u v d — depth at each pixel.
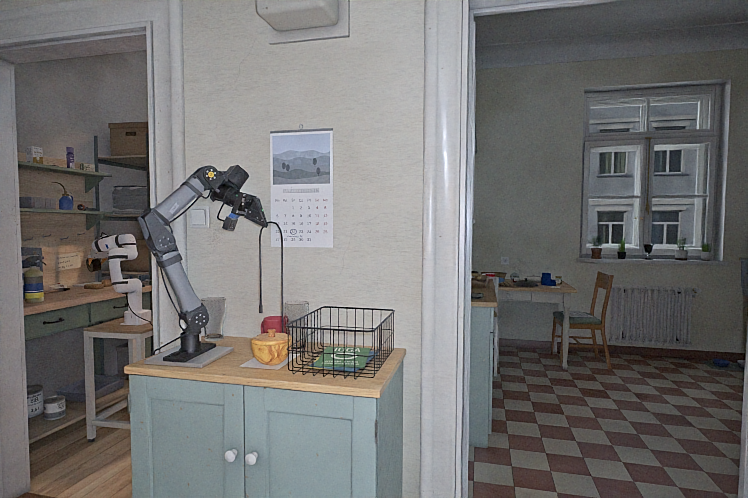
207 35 1.697
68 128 3.261
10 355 2.141
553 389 3.682
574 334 4.810
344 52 1.573
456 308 1.507
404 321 1.573
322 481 1.223
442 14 1.471
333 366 1.236
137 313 2.816
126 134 3.665
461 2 1.452
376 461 1.182
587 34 4.427
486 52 4.808
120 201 3.517
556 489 2.276
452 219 1.500
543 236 4.833
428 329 1.522
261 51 1.648
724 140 4.446
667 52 4.458
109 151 3.622
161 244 1.331
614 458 2.583
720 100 4.514
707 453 2.645
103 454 2.607
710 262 4.432
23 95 2.939
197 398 1.295
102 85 3.545
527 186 4.845
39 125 3.048
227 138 1.699
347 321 1.623
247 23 1.655
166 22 1.717
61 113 3.205
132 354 3.093
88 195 3.392
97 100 3.502
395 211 1.560
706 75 4.395
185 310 1.396
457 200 1.487
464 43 1.456
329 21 1.511
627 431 2.926
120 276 2.750
